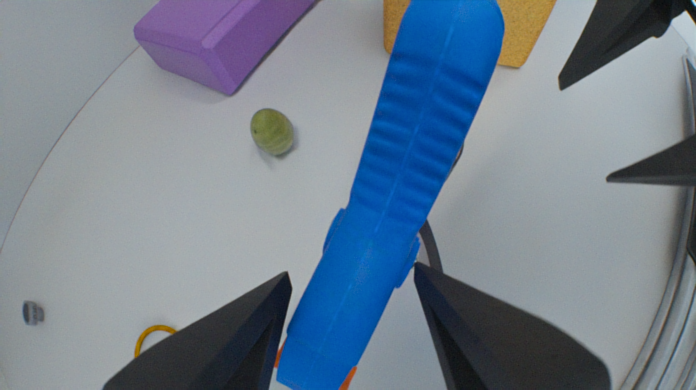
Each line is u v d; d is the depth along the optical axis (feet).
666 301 0.508
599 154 0.725
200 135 0.902
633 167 0.181
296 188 0.801
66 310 0.758
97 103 1.066
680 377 0.378
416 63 0.216
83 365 0.685
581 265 0.636
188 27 0.743
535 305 0.626
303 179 0.807
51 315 0.756
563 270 0.641
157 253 0.787
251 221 0.785
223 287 0.735
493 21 0.187
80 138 1.011
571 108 0.786
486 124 0.800
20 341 0.726
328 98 0.885
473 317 0.210
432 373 0.611
